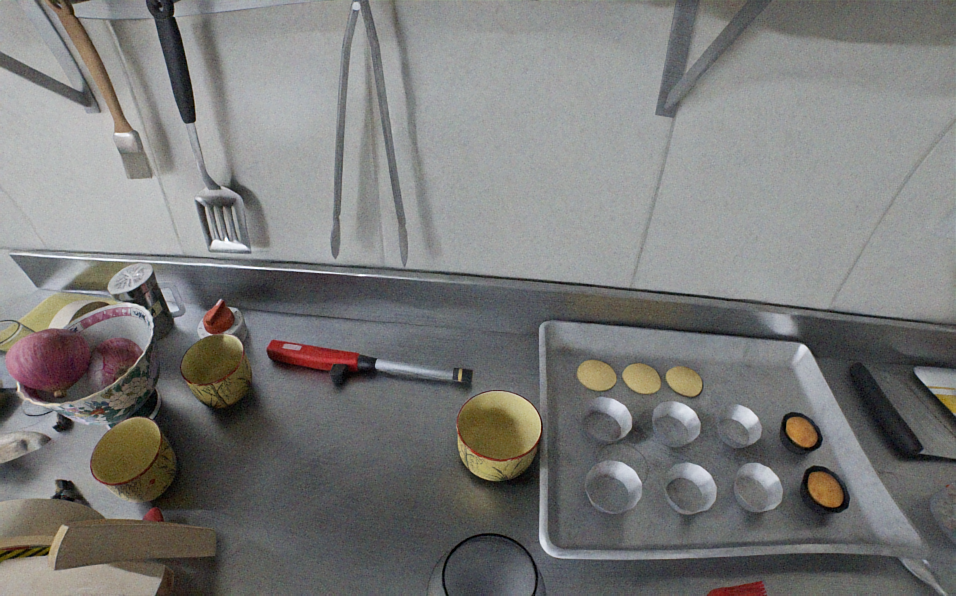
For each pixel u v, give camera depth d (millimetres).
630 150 478
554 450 483
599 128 467
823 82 392
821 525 410
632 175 497
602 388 555
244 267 599
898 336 569
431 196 539
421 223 565
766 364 595
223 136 499
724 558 394
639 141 470
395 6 398
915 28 355
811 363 563
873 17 352
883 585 366
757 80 404
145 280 540
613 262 576
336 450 483
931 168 433
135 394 420
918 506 427
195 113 440
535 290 582
